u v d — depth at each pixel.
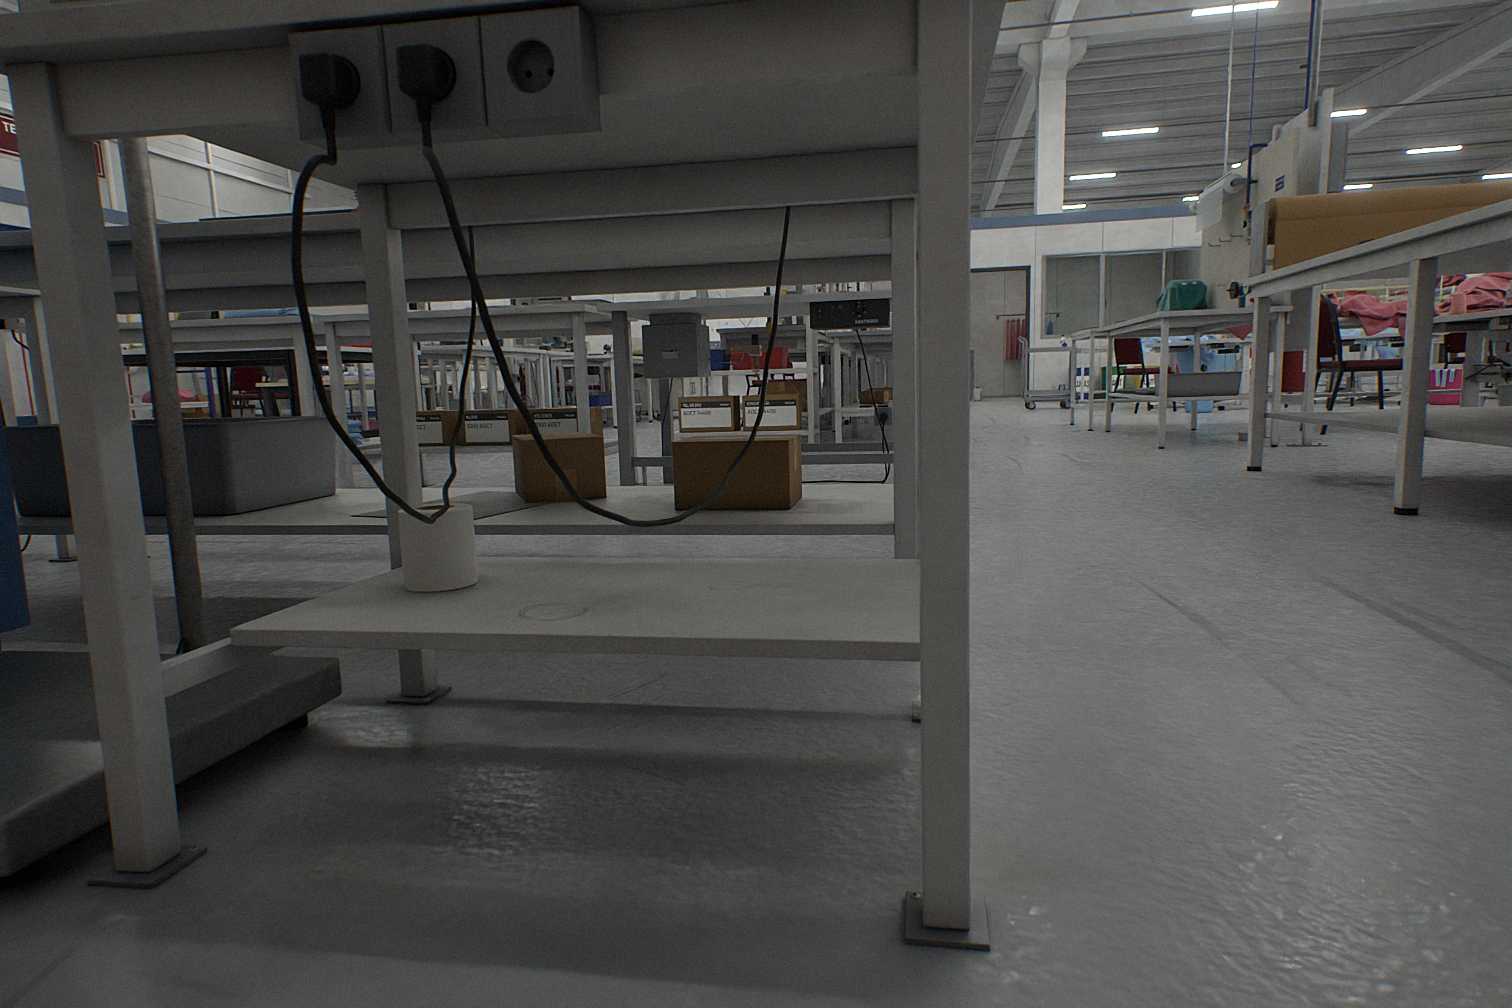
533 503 2.004
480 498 2.124
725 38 0.722
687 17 0.725
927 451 0.728
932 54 0.688
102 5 0.768
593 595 1.120
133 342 4.038
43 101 0.823
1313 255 3.885
